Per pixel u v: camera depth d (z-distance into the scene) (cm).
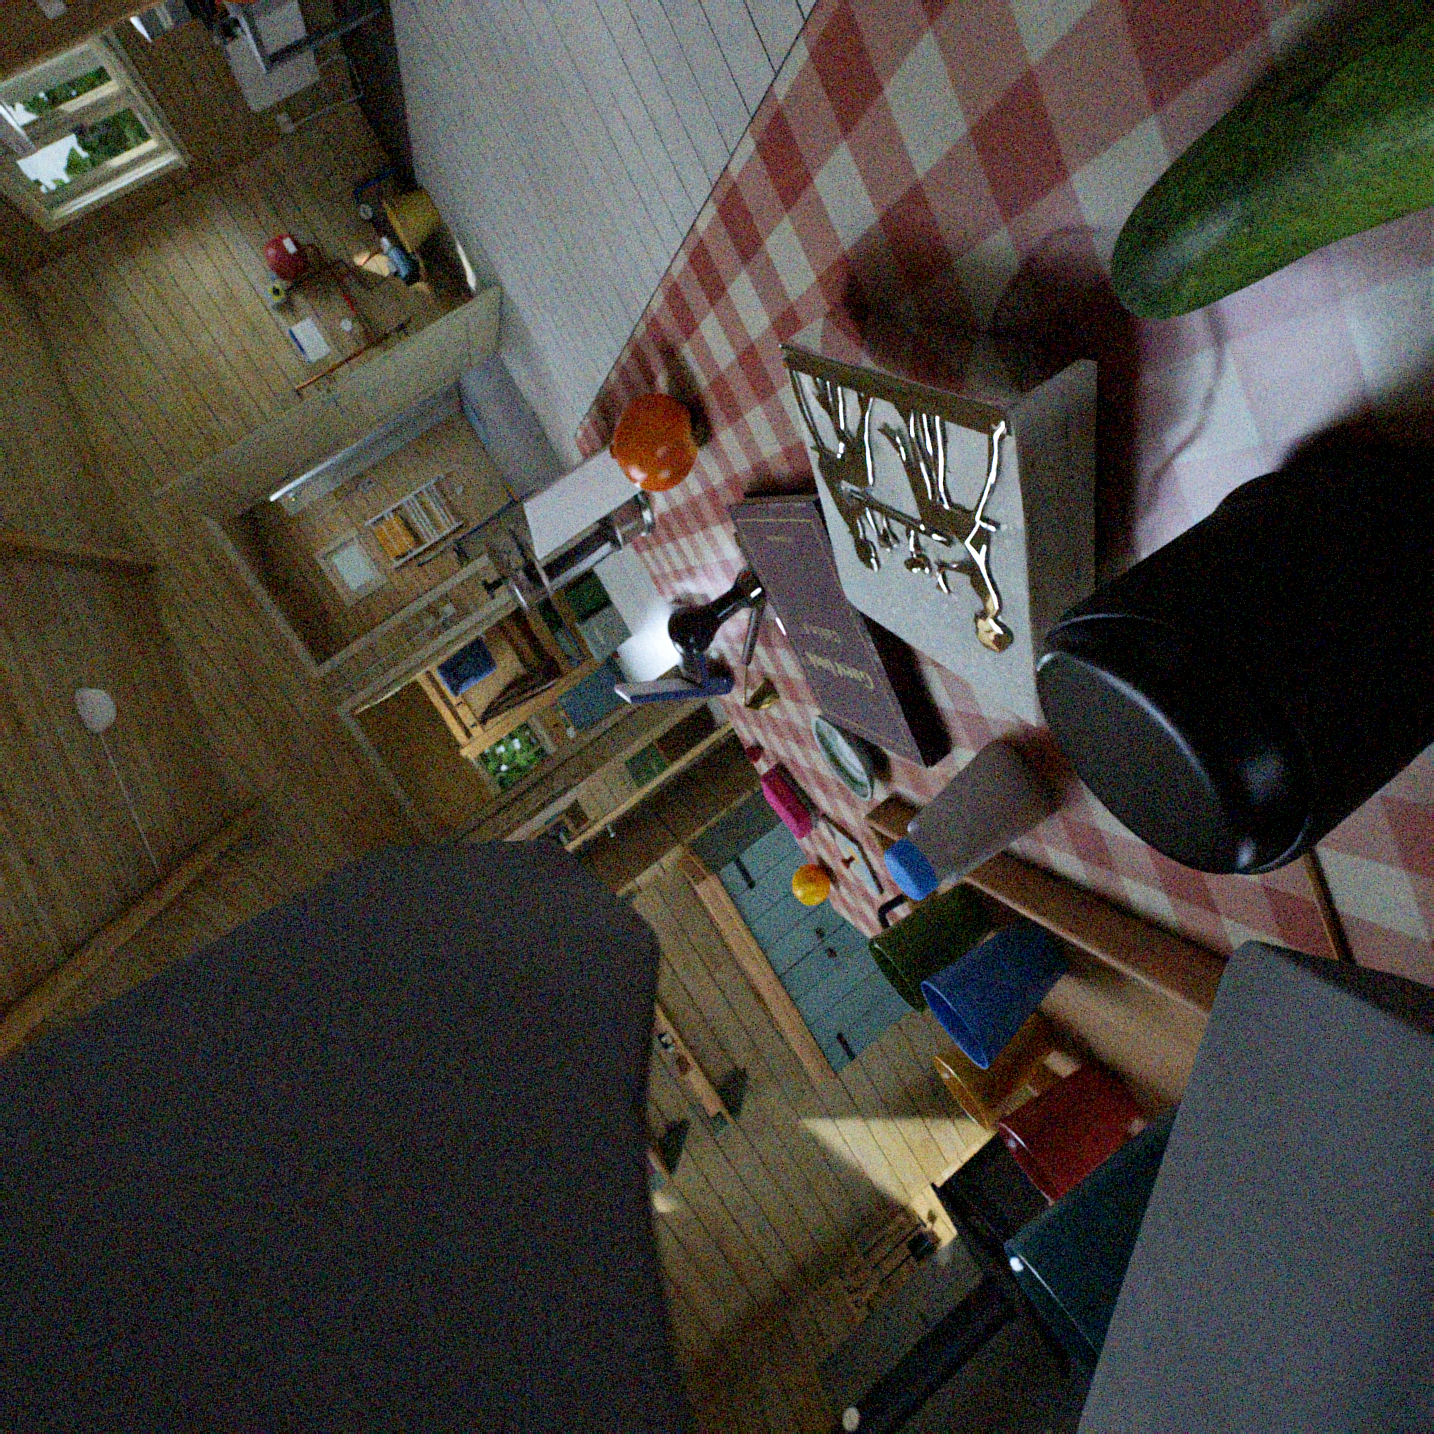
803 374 41.6
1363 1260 5.0
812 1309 344.8
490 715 639.3
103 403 445.3
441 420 811.9
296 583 792.9
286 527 784.6
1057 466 32.2
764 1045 329.8
